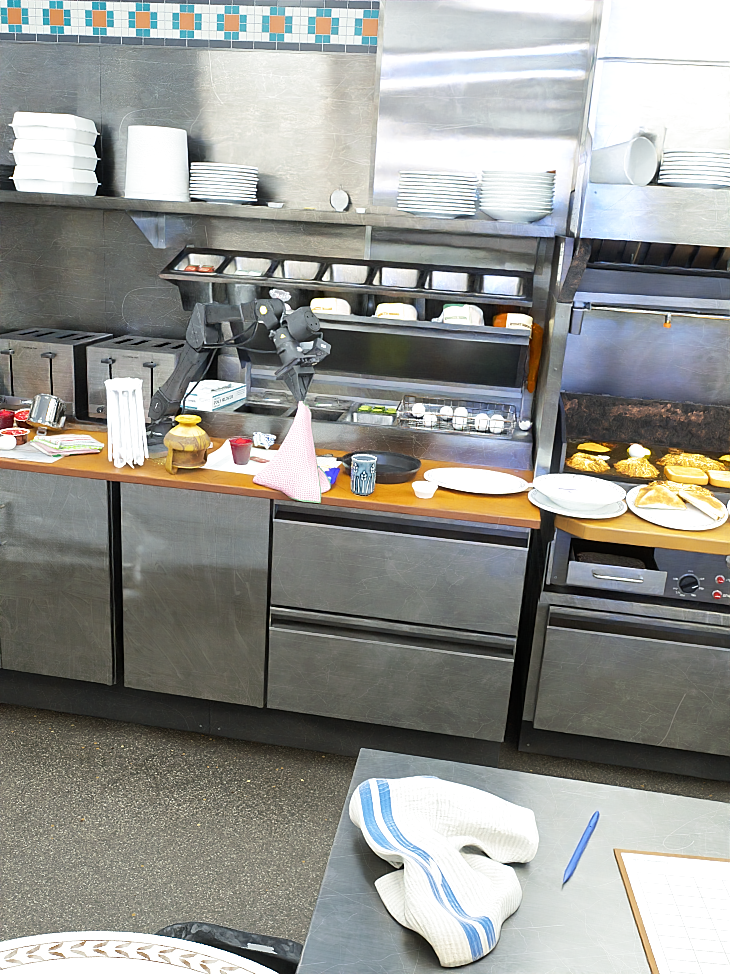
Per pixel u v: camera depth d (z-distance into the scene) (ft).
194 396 9.109
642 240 7.067
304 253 9.789
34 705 9.314
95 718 9.218
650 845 3.491
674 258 7.739
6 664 8.703
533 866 3.336
